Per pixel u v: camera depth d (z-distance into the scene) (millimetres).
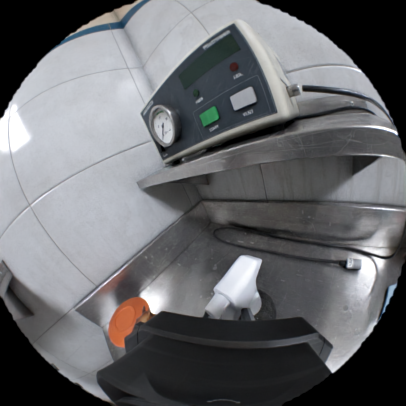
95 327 296
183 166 186
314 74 130
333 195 234
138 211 405
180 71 124
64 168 257
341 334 97
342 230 237
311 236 312
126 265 369
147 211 425
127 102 344
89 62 220
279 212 349
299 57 123
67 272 265
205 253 457
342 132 55
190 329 56
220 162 141
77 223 289
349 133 51
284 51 132
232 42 73
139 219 408
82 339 253
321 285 207
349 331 87
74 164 274
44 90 155
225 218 530
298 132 77
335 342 92
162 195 459
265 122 110
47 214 234
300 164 258
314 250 284
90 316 282
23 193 183
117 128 338
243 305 106
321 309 168
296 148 84
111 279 337
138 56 320
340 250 238
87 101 263
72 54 158
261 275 303
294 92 99
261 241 399
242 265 120
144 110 207
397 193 88
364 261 171
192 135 176
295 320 52
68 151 258
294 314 192
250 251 384
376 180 138
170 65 294
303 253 295
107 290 327
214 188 496
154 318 65
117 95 318
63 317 231
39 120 180
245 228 484
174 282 394
